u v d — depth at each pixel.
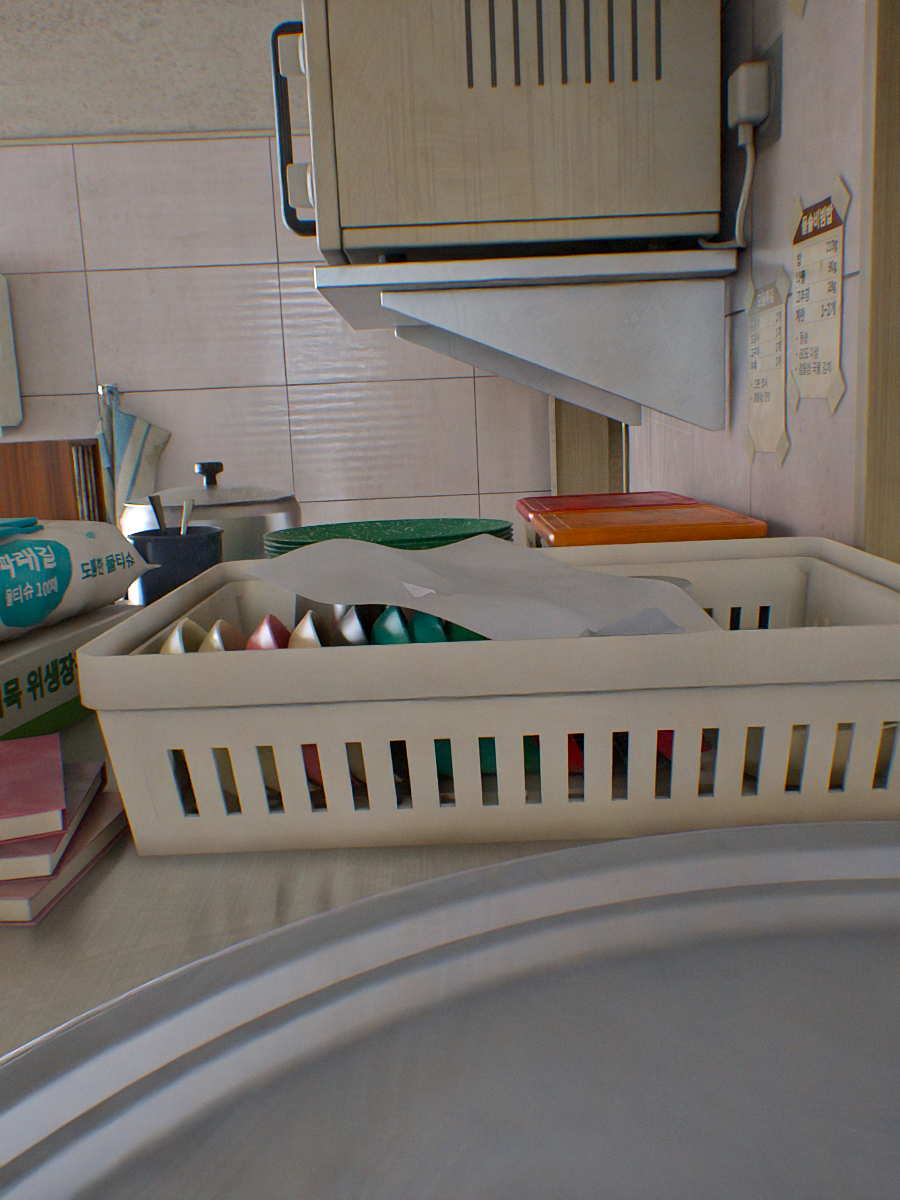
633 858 0.361
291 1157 0.258
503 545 0.688
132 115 2.167
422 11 0.837
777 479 0.806
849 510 0.669
